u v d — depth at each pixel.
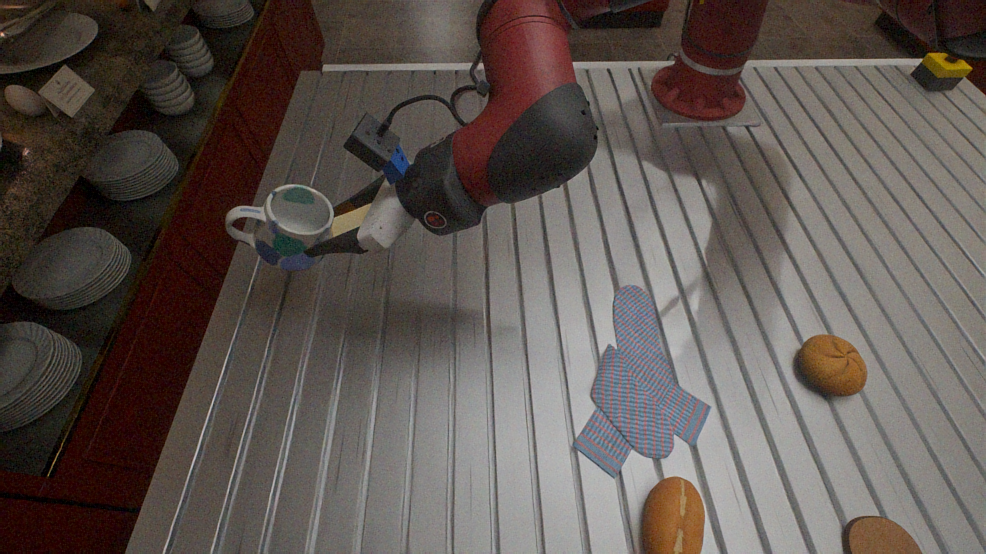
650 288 0.685
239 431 0.546
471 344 0.620
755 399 0.591
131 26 0.991
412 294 0.664
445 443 0.544
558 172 0.379
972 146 0.905
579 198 0.786
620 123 0.910
